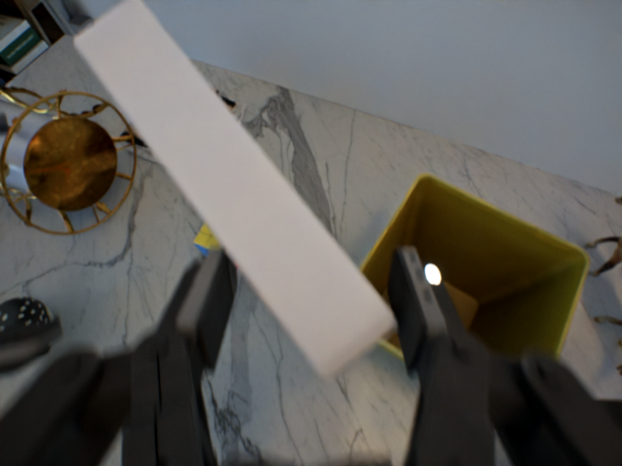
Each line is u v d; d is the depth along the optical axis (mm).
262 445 393
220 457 388
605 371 421
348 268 103
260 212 106
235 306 466
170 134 111
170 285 480
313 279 103
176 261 496
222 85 657
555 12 365
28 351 116
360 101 600
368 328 101
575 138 483
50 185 421
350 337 101
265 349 440
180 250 504
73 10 702
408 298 98
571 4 352
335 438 395
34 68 692
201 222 524
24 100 651
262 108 628
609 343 436
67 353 75
